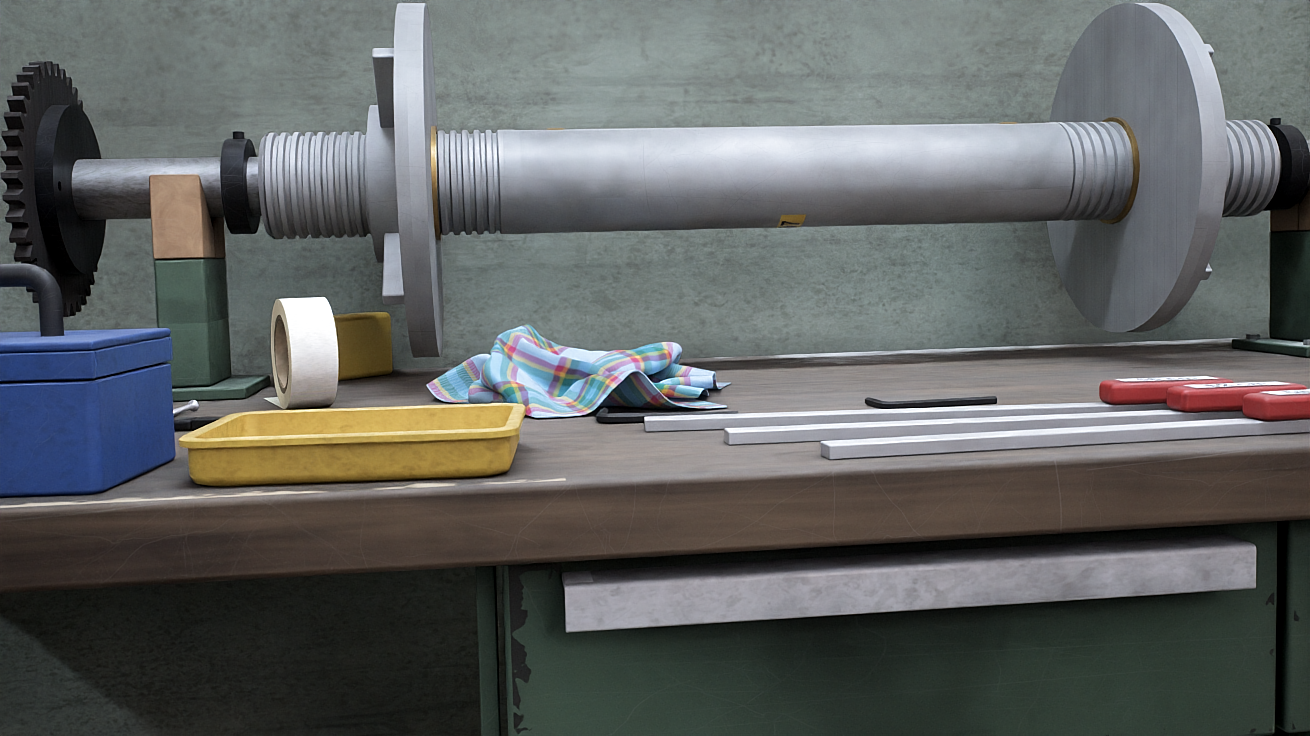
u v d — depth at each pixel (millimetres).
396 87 970
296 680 1311
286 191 1056
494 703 680
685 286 1334
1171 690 710
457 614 1328
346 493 615
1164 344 1358
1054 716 701
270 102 1266
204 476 633
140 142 1253
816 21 1331
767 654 677
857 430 738
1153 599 704
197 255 1047
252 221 1087
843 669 684
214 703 1302
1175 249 1089
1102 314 1223
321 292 1286
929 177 1123
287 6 1261
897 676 688
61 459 621
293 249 1279
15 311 1249
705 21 1316
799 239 1346
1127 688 706
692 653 672
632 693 669
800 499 642
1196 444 692
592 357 1001
